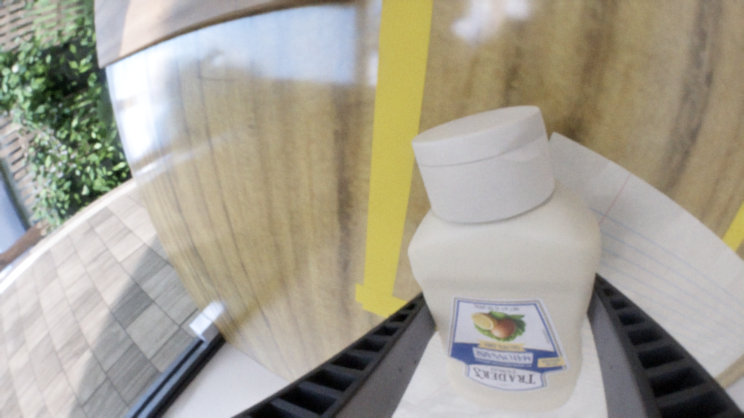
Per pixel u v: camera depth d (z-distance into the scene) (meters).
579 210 0.066
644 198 0.074
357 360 0.081
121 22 0.124
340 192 0.140
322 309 0.214
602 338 0.060
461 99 0.092
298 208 0.160
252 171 0.160
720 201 0.052
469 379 0.112
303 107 0.121
